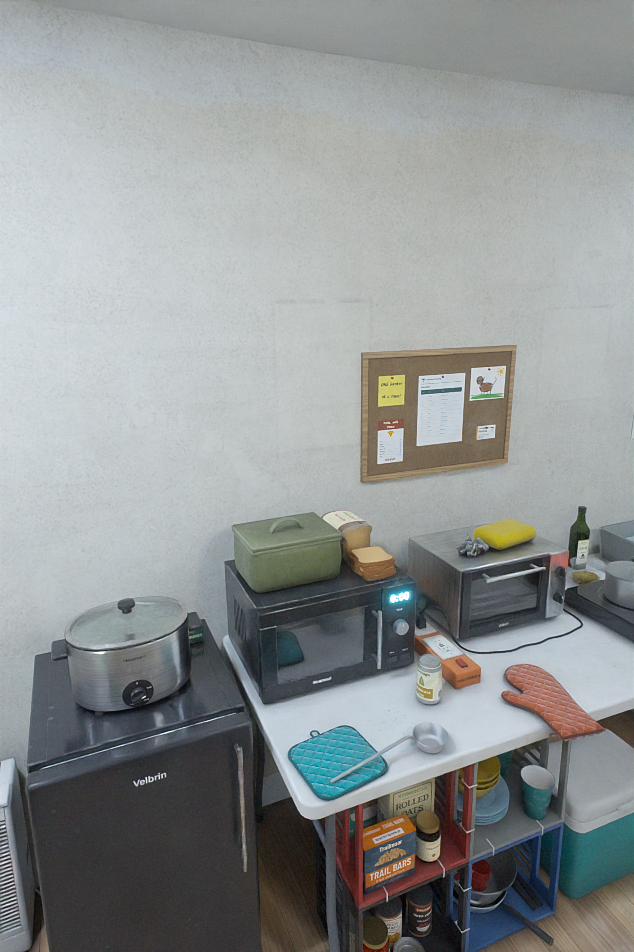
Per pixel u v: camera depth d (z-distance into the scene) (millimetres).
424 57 1719
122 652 1387
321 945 1749
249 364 1802
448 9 1452
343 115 1733
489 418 2190
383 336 1954
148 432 1735
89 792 1288
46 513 1682
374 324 1931
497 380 2161
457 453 2173
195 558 1888
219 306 1726
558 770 1918
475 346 2103
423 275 1957
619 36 1632
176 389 1736
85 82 1477
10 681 1759
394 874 1550
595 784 1865
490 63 1774
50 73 1447
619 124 2108
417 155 1849
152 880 1405
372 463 2043
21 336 1552
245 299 1750
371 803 1689
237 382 1801
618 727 2608
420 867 1595
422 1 1412
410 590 1693
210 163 1627
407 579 1706
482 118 1903
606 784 1865
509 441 2268
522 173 2007
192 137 1595
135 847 1366
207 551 1898
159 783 1350
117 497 1747
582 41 1652
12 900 1697
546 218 2087
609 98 2066
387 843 1514
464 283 2024
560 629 1968
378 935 1590
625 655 1824
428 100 1821
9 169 1460
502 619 1928
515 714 1566
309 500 1996
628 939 1768
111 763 1295
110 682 1400
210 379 1768
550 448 2357
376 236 1861
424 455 2118
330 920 1504
